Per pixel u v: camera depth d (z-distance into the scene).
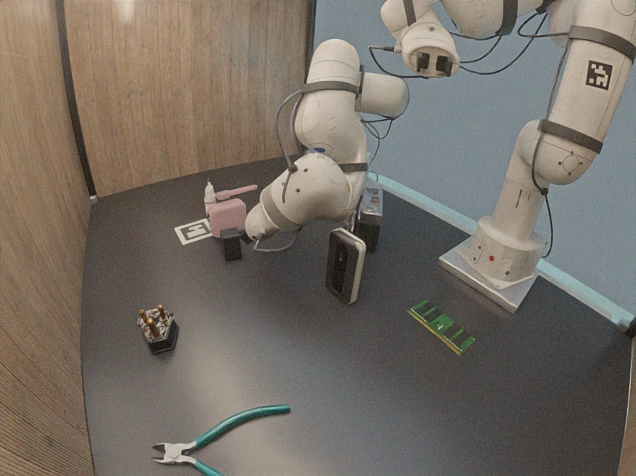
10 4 0.180
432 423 0.256
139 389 0.260
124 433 0.212
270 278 0.452
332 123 0.361
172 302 0.384
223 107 0.796
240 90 0.800
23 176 0.234
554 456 0.201
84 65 0.492
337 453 0.230
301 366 0.319
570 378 0.284
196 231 0.554
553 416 0.242
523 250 0.399
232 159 0.905
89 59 0.492
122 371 0.274
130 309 0.360
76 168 0.527
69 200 0.427
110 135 0.623
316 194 0.349
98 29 0.468
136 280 0.414
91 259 0.444
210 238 0.537
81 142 0.565
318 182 0.344
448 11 0.311
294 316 0.387
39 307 0.211
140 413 0.236
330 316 0.391
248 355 0.325
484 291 0.436
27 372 0.149
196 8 0.587
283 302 0.409
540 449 0.211
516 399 0.271
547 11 0.264
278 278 0.453
